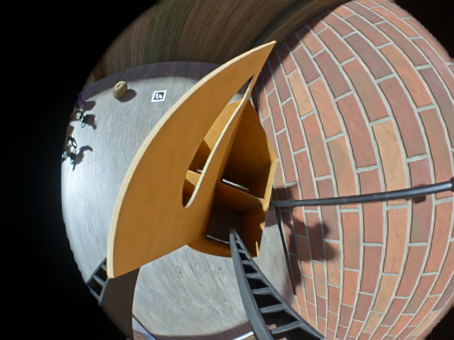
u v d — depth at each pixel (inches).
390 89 7.83
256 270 2.39
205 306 11.50
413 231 7.98
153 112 11.18
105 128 5.78
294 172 20.53
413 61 3.82
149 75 9.54
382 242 10.91
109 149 6.82
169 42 9.14
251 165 8.27
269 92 22.19
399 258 8.90
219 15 8.20
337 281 15.75
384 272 10.16
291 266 24.12
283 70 18.42
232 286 14.81
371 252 11.93
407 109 7.13
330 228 16.58
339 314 14.78
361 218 13.07
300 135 18.53
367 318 10.18
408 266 7.70
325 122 15.07
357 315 11.86
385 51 5.93
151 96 10.62
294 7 8.27
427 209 6.80
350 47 8.97
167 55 12.12
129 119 8.71
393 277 8.99
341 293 15.00
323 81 13.71
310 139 17.32
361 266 12.86
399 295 7.42
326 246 17.27
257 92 25.15
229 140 4.63
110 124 6.39
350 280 13.98
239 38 15.72
